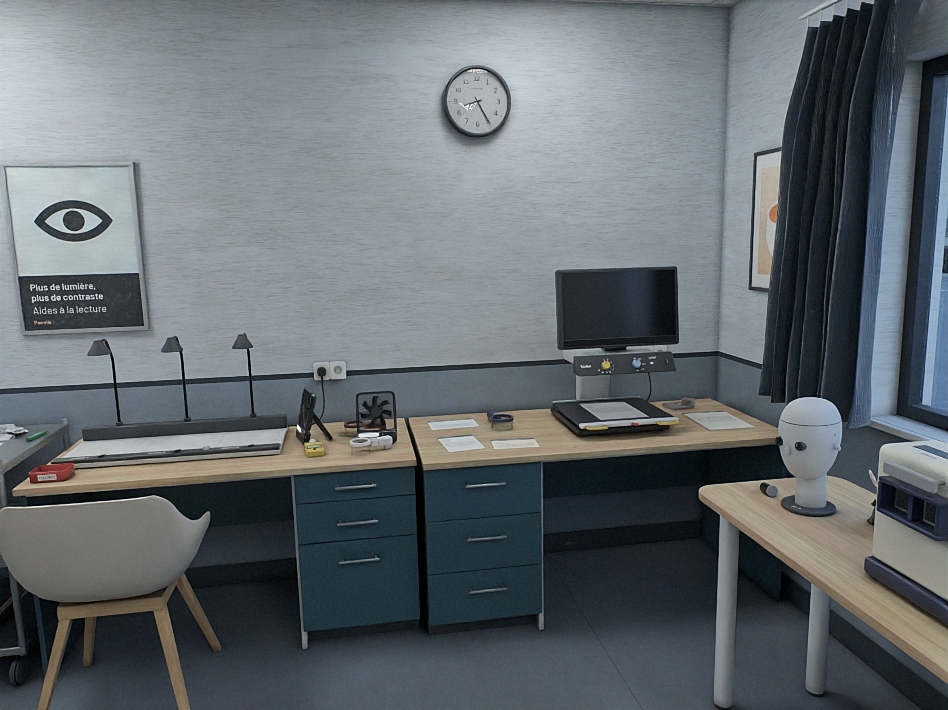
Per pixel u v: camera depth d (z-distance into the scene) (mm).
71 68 2820
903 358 2460
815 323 2437
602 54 3176
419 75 3054
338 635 2790
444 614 2714
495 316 3277
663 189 3322
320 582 2671
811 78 2439
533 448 2746
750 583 3151
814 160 2416
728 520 2072
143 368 3043
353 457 2683
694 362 3487
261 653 2697
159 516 2128
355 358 3194
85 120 2857
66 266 2918
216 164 2968
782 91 2886
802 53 2497
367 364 3208
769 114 2982
